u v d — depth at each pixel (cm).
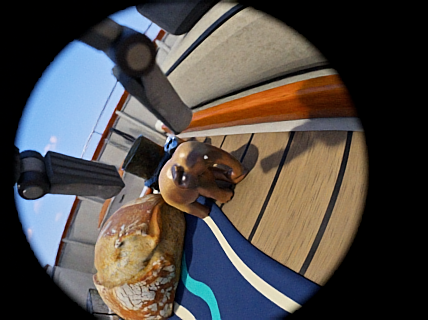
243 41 14.7
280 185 14.0
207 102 34.4
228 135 23.4
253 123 20.3
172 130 7.0
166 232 19.8
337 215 9.5
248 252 13.6
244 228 15.2
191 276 17.8
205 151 13.7
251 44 14.7
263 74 18.1
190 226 21.8
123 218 19.9
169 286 17.2
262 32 12.7
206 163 14.1
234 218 16.6
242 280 12.9
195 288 16.6
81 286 145.2
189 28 20.7
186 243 21.1
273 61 15.5
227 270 14.5
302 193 12.1
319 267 9.0
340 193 9.8
